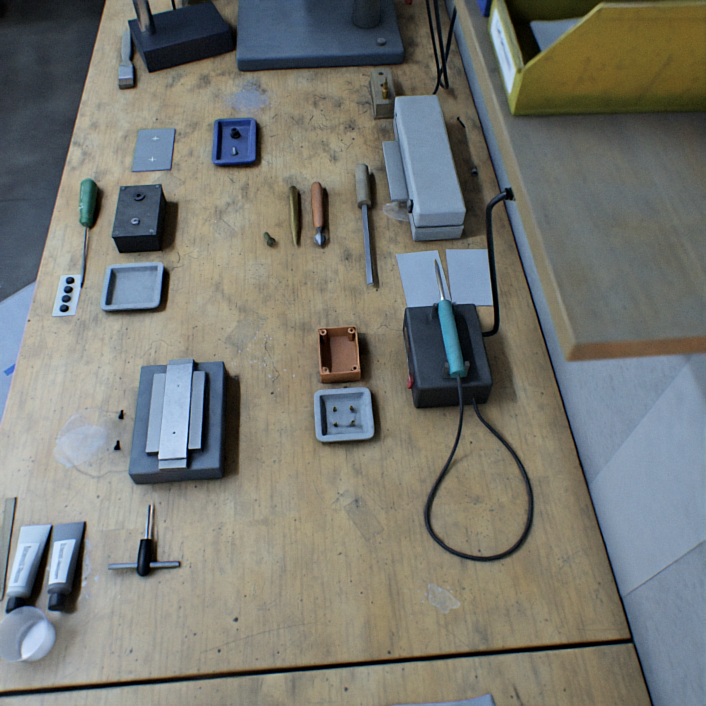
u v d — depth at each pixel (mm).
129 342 843
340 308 875
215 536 702
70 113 2530
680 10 382
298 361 827
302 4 1248
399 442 765
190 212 975
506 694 618
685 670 555
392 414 785
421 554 692
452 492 730
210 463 717
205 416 750
